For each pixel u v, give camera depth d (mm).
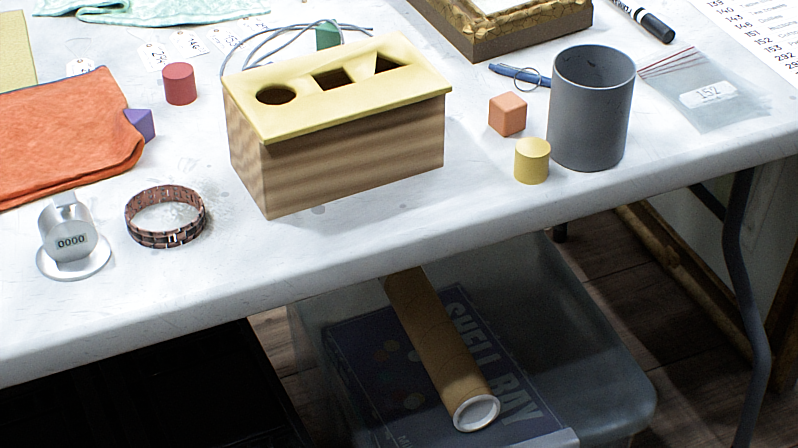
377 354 1803
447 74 1324
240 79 1130
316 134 1098
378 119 1121
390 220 1135
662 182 1214
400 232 1122
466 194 1165
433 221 1134
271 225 1130
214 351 1473
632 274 2163
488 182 1179
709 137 1234
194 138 1235
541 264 2184
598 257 2198
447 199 1159
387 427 1696
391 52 1165
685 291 2110
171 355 1445
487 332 1837
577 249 2215
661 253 2162
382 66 1206
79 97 1276
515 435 1684
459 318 1860
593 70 1203
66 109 1259
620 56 1177
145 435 1340
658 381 1968
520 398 1736
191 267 1086
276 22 1409
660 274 2163
